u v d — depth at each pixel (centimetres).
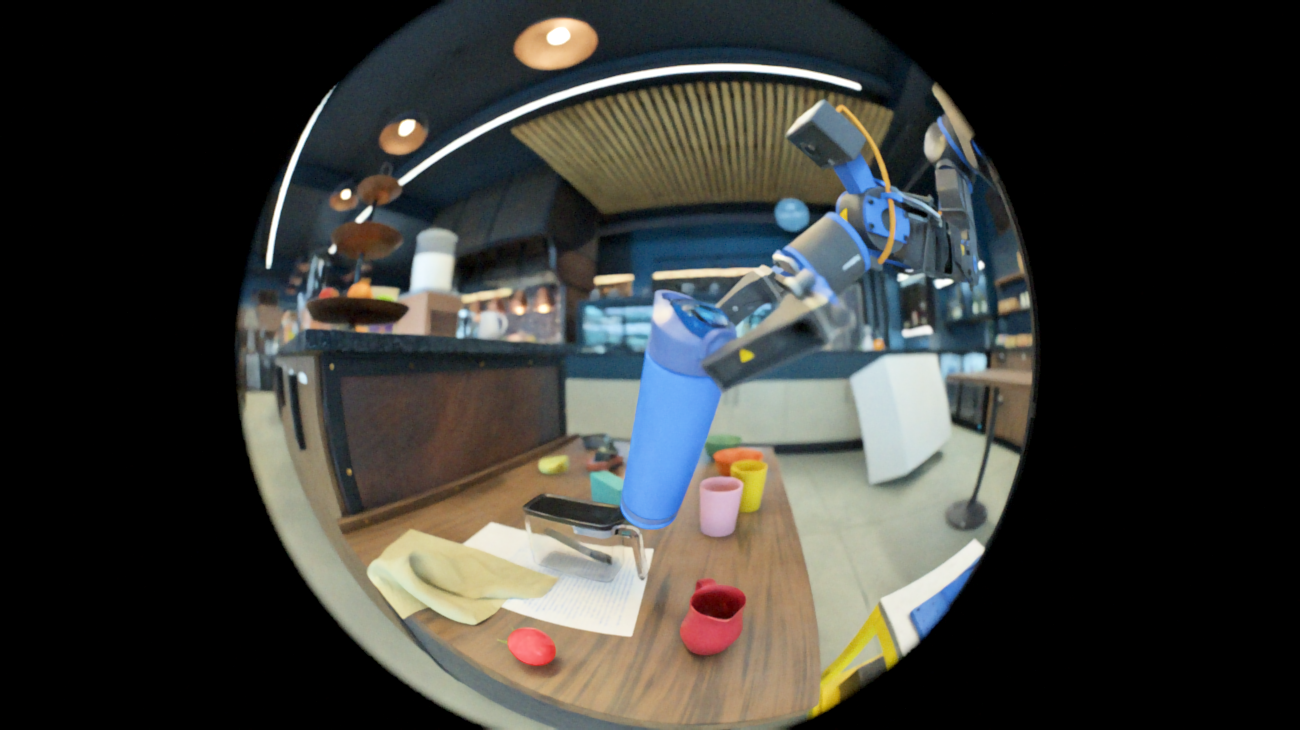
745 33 114.5
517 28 103.7
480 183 343.6
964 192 16.8
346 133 121.3
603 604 30.5
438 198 354.2
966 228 18.8
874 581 65.1
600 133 227.3
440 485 57.3
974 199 125.6
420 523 42.0
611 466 83.8
